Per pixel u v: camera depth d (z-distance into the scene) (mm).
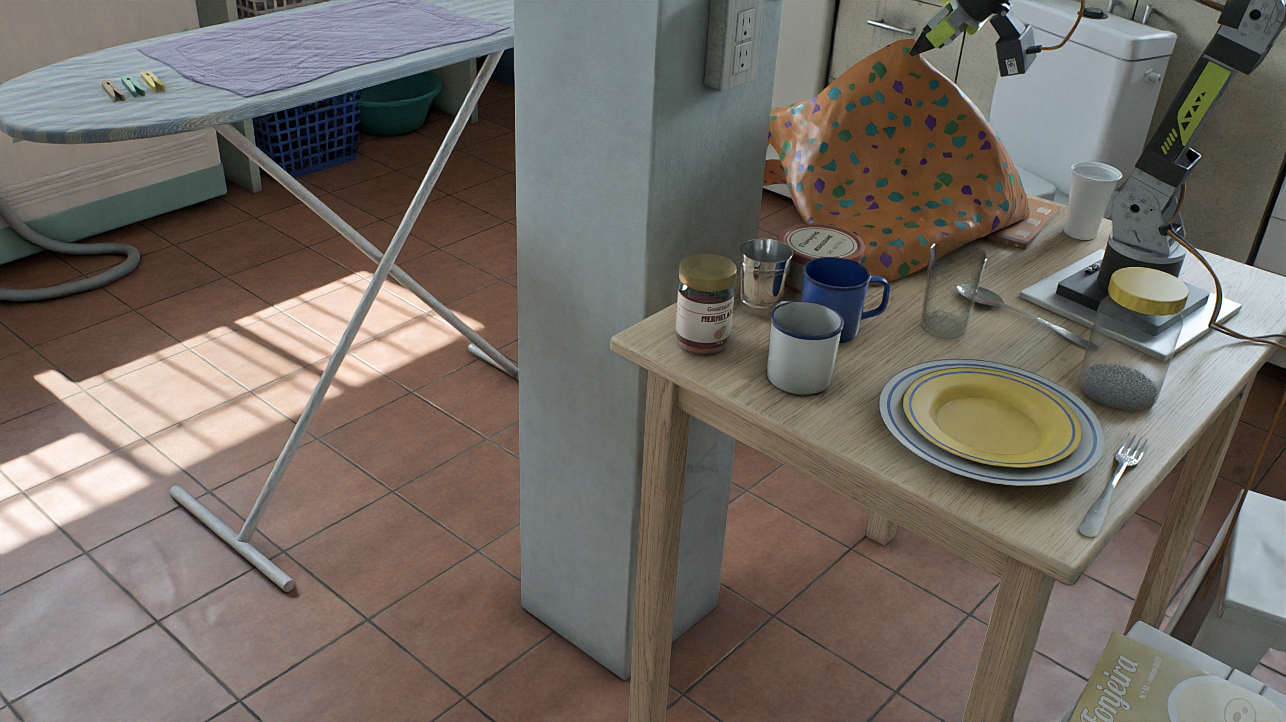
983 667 1278
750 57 1471
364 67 1819
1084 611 2129
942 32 1468
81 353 2712
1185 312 1511
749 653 2007
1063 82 2643
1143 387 1370
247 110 1662
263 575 2119
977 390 1344
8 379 2610
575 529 1869
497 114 4115
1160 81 2518
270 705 1871
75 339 2761
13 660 1928
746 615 2084
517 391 2654
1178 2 2618
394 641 1997
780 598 2124
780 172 1825
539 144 1582
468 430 2520
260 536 2207
